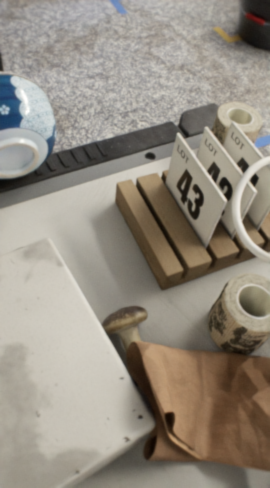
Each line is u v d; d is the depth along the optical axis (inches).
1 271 11.71
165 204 14.97
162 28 75.03
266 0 67.17
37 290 11.49
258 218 14.56
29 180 16.40
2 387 9.92
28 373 10.18
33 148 14.33
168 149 18.28
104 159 17.55
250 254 14.87
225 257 14.09
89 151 17.62
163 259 13.59
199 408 11.55
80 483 10.66
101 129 57.50
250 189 12.69
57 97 60.44
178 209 14.91
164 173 15.89
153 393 9.94
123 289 14.03
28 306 11.19
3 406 9.68
